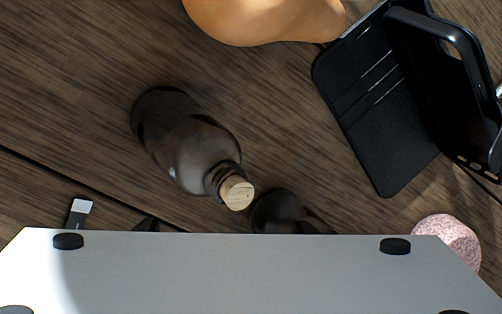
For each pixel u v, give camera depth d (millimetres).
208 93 404
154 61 376
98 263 114
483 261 656
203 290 104
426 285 108
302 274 113
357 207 517
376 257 122
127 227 418
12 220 374
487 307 98
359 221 526
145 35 366
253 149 440
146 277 109
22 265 111
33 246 122
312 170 475
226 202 314
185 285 106
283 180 466
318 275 112
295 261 119
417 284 108
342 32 433
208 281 108
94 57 356
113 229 413
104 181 395
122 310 95
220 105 412
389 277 112
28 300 96
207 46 389
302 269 115
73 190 387
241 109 421
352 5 427
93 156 383
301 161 466
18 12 323
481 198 601
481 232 628
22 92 344
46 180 375
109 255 119
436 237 135
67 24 340
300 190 478
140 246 125
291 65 425
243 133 430
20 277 105
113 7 349
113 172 395
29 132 356
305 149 463
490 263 666
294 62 425
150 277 109
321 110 454
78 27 344
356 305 100
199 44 385
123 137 388
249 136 434
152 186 414
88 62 356
